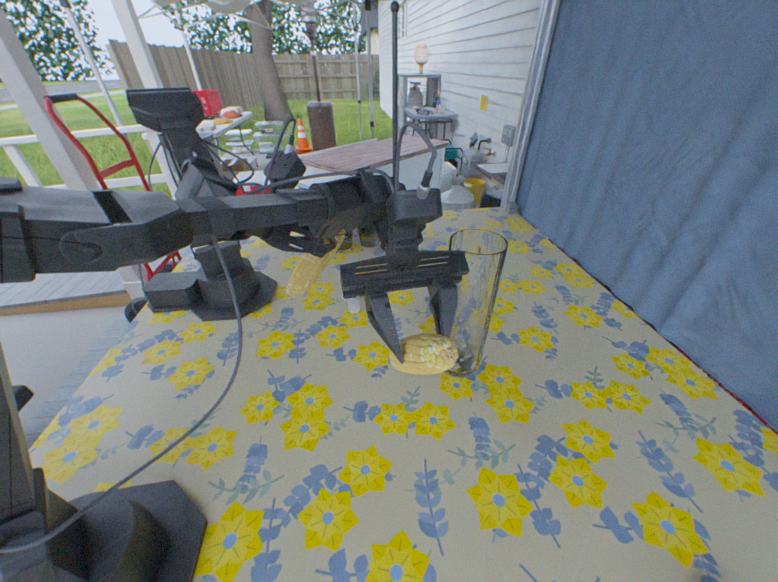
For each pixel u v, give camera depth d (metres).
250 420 0.540
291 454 0.492
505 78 3.149
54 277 2.600
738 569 0.378
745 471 0.468
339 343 0.686
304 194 0.331
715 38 0.562
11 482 0.250
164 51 6.730
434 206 0.293
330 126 5.593
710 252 0.591
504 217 1.236
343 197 0.361
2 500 0.251
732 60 0.537
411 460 0.484
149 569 0.359
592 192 0.873
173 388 0.594
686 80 0.615
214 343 0.688
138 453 0.495
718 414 0.544
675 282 0.668
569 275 0.899
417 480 0.461
